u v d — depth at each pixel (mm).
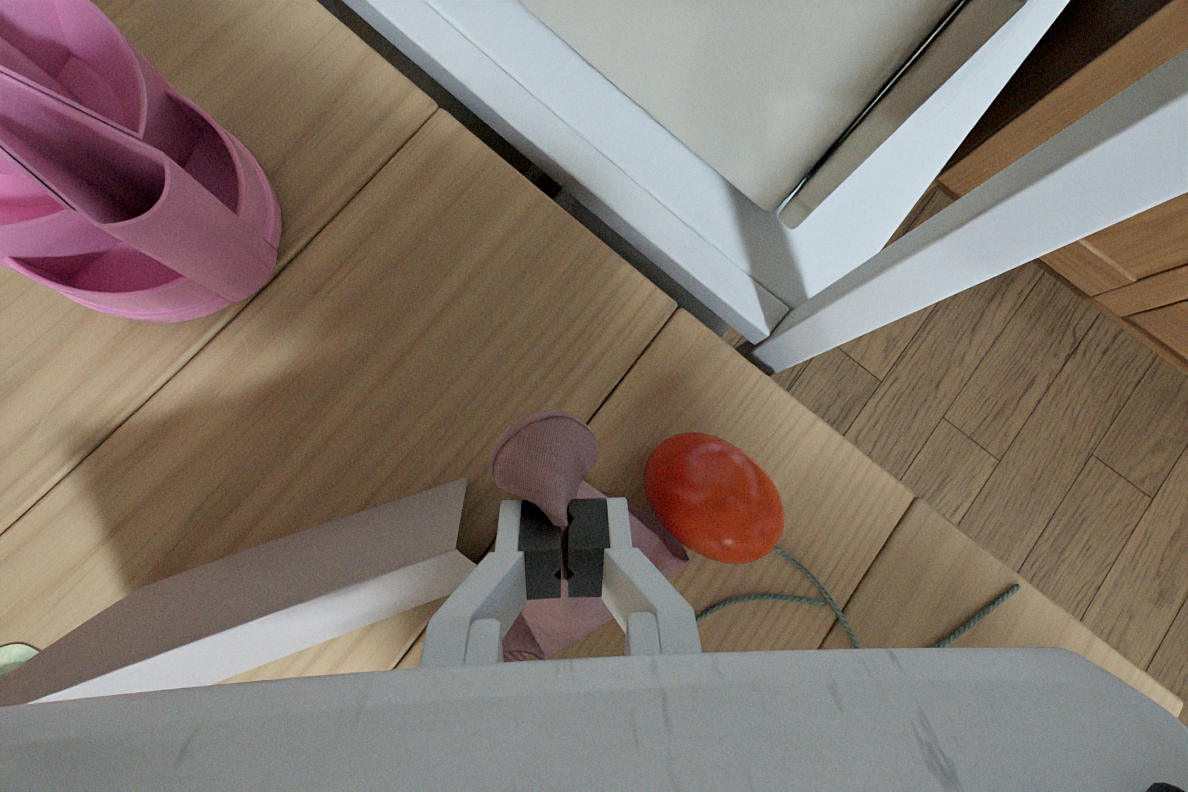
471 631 118
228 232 255
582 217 604
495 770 93
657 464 278
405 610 287
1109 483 1180
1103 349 1216
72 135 217
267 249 287
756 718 101
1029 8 392
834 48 221
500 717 99
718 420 322
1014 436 1169
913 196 366
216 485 286
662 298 327
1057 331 1209
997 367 1184
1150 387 1217
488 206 321
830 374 1138
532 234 322
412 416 301
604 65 312
